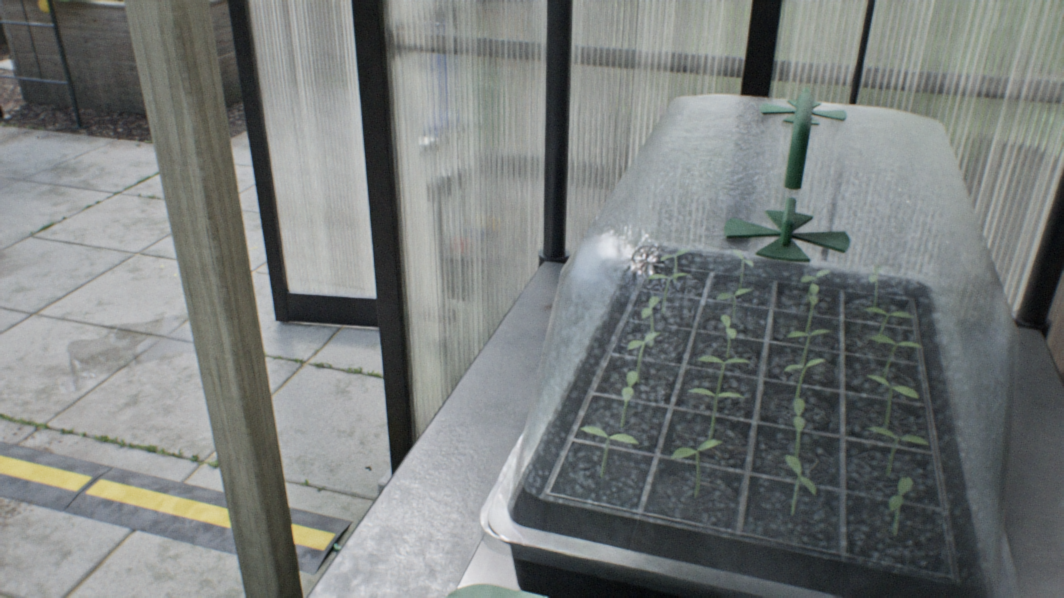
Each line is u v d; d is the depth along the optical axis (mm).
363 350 2292
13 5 4096
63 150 3688
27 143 3762
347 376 2183
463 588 425
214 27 4113
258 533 1392
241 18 2013
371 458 1896
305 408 2058
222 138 1127
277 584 1443
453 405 669
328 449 1922
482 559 523
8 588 1558
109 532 1685
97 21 4004
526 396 681
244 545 1416
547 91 830
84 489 1782
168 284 2612
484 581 507
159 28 1023
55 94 4262
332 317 2373
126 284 2608
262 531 1387
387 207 1486
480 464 607
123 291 2568
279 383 2149
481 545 533
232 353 1228
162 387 2126
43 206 3137
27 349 2274
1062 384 715
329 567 520
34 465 1843
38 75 4240
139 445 1924
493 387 692
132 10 1022
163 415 2025
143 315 2442
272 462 1369
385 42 1370
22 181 3356
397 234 1521
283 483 1412
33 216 3055
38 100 4309
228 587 1566
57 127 3976
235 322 1216
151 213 3092
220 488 1802
